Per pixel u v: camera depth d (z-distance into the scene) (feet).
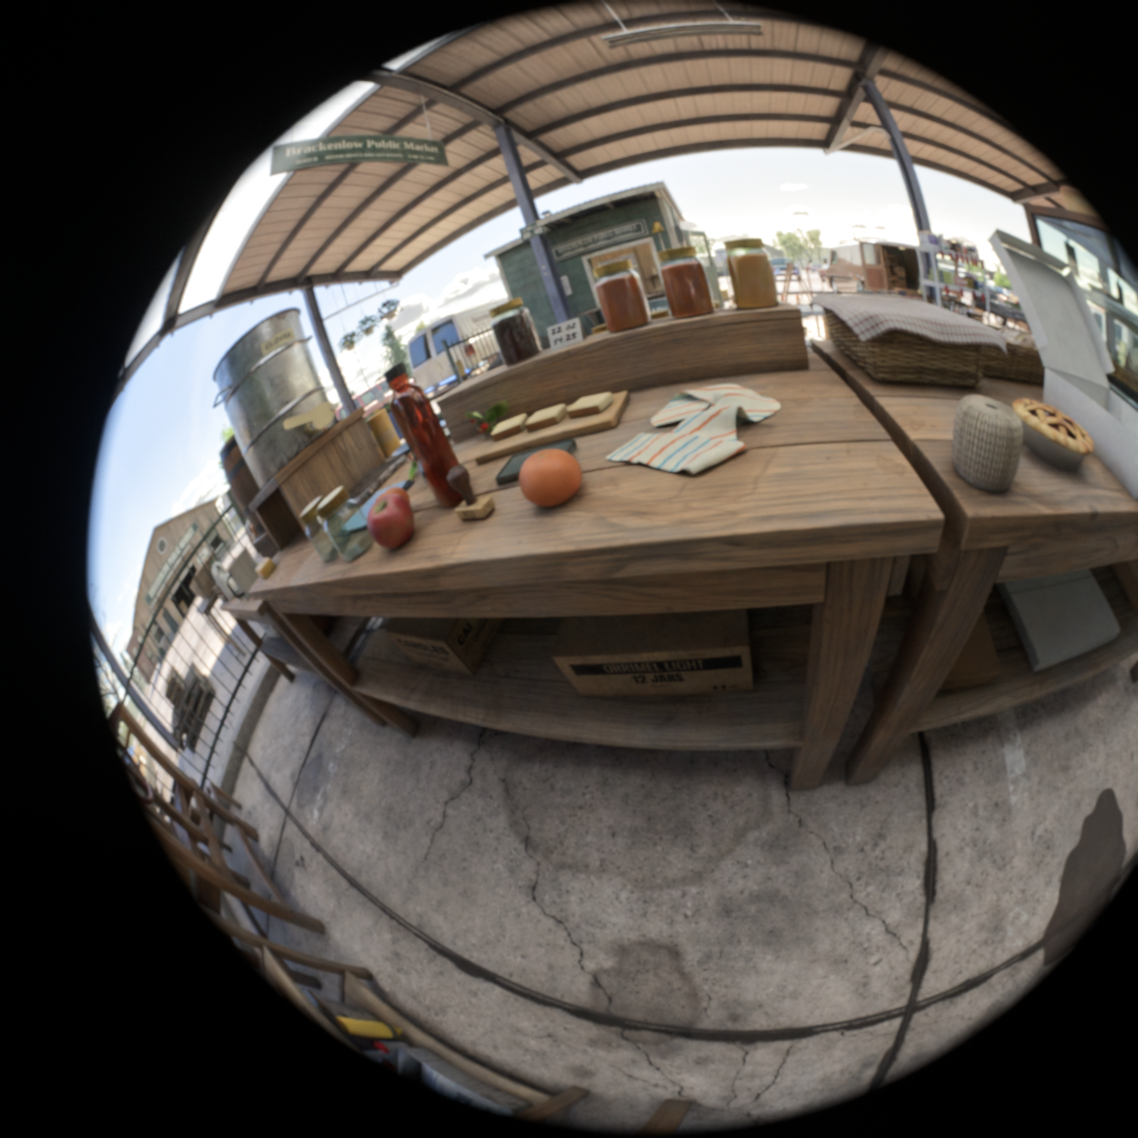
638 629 2.328
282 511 2.529
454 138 6.512
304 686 5.267
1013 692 1.615
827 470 1.054
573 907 2.299
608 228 12.124
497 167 11.292
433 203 12.383
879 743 1.955
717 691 2.411
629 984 1.638
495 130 6.838
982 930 0.923
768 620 2.742
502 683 2.892
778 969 1.526
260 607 2.522
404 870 2.564
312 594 1.672
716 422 1.364
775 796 2.765
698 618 2.275
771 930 1.843
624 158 13.837
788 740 2.041
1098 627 1.363
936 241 6.869
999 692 1.674
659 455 1.308
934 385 1.426
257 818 2.738
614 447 1.520
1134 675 1.343
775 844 2.437
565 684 2.759
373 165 5.462
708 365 1.923
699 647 2.114
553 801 3.166
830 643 1.347
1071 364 0.842
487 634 3.219
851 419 1.271
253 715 4.631
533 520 1.247
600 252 13.077
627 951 1.915
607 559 1.074
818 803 2.593
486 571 1.196
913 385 1.452
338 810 3.147
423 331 19.602
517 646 3.165
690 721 2.316
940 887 1.536
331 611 1.998
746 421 1.424
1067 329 0.780
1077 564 0.831
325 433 2.272
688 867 2.465
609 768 3.345
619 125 9.769
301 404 1.983
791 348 1.762
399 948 1.705
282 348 1.599
